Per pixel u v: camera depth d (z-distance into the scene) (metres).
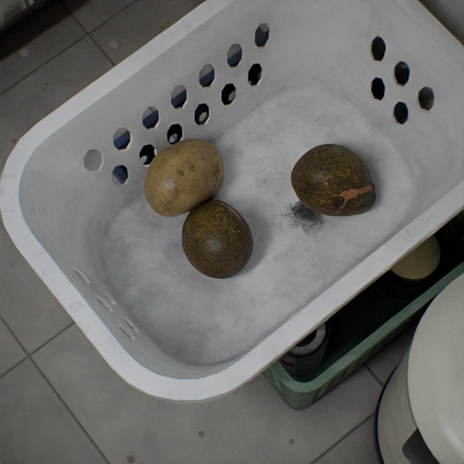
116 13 1.580
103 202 1.157
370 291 1.436
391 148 1.207
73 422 1.398
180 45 1.054
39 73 1.553
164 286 1.166
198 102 1.143
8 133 1.526
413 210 1.164
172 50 1.052
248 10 1.086
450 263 1.403
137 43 1.564
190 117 1.153
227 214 1.114
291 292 1.160
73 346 1.429
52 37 1.571
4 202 1.003
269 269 1.169
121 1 1.585
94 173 1.112
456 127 1.082
